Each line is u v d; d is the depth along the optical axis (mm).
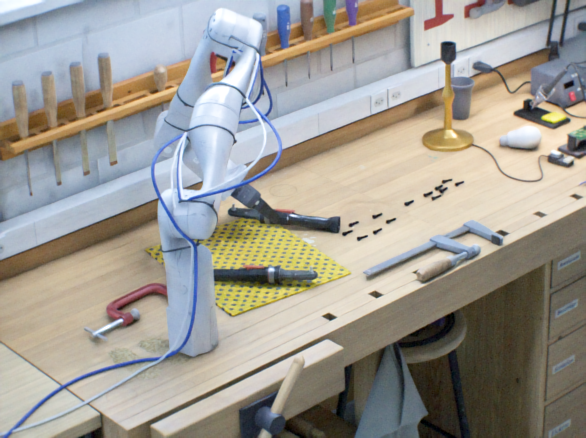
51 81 3219
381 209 3588
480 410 4036
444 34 4033
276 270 3260
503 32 4190
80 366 3021
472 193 3644
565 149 3818
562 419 3944
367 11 3837
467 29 4087
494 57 4173
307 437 3465
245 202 3414
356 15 3762
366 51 3909
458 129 3941
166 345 3079
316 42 3676
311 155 3867
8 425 2842
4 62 3200
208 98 3031
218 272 3279
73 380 2964
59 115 3314
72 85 3272
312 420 3552
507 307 3827
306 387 3012
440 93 4118
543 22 4320
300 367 2913
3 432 2822
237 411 2903
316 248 3427
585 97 3863
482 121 4023
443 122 4026
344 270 3323
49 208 3373
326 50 3814
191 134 3017
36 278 3351
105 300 3254
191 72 3205
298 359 2911
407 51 4010
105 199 3434
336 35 3713
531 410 3882
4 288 3316
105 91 3328
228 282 3295
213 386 2941
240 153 3663
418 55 3991
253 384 2942
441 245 3391
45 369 3015
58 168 3319
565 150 3816
